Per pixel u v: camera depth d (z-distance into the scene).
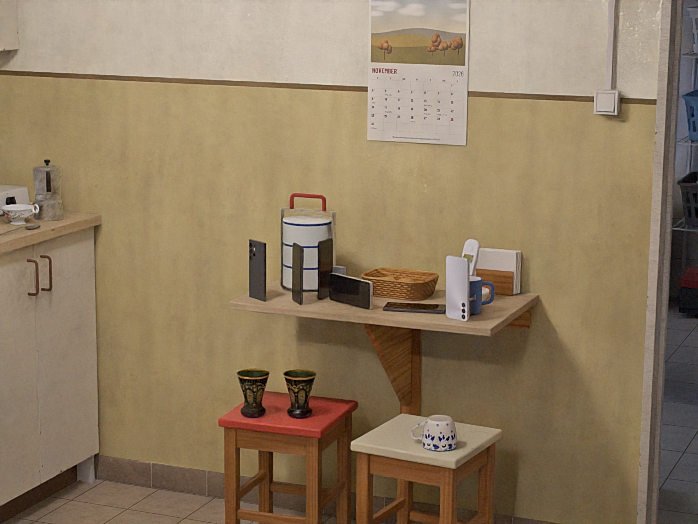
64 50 4.864
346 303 4.258
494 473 4.180
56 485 4.965
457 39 4.366
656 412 4.416
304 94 4.579
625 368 4.354
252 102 4.648
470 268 4.268
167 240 4.845
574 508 4.487
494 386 4.514
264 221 4.704
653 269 4.266
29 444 4.668
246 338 4.800
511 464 4.538
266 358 4.785
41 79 4.915
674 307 7.644
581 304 4.370
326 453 4.765
